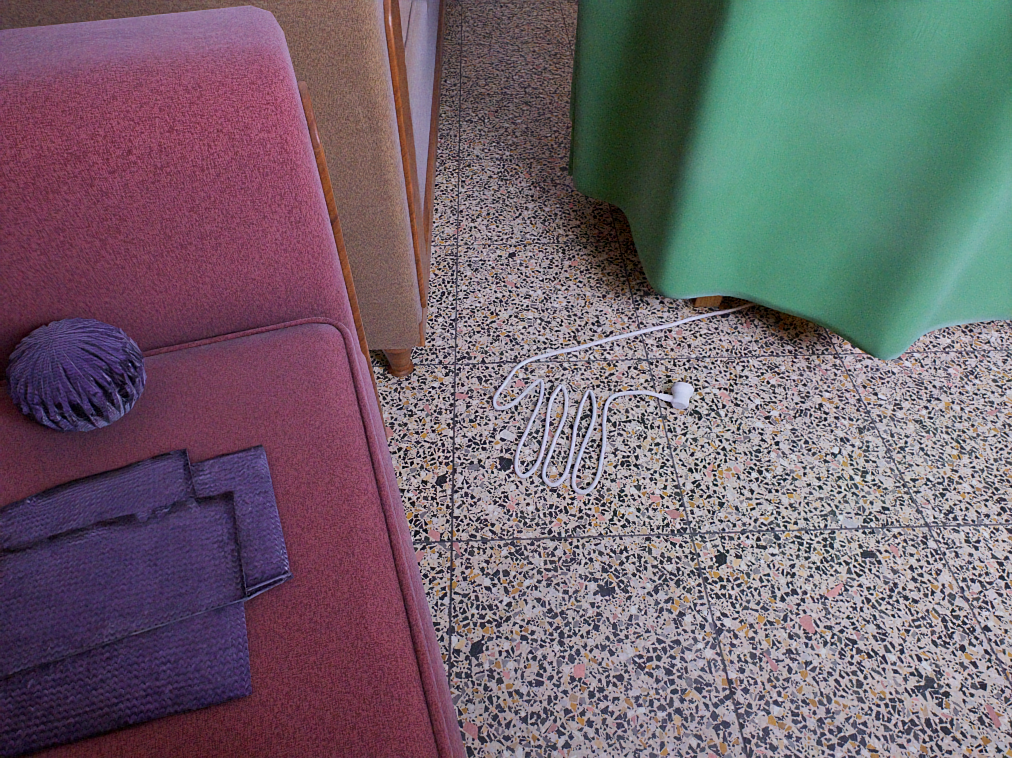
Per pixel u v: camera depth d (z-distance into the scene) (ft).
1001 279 3.150
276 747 1.125
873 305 3.059
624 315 3.909
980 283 3.139
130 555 1.324
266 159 1.537
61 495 1.431
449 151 5.153
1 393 1.661
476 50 6.415
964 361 3.671
